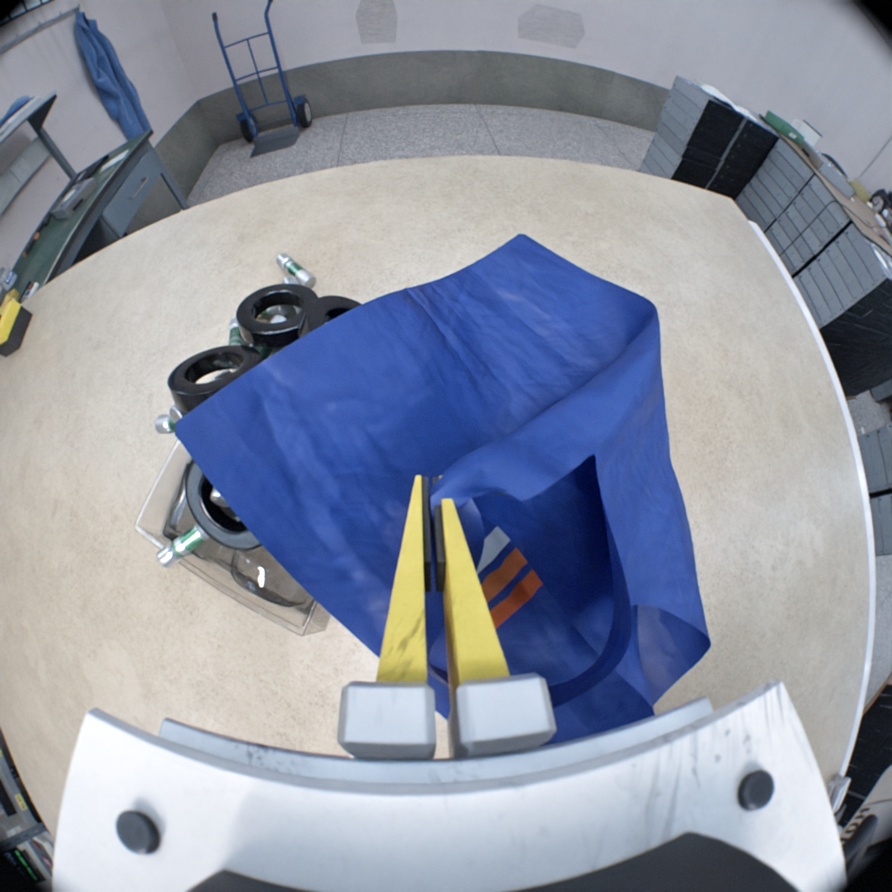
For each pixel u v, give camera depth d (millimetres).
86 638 183
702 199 352
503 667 51
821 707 157
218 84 1342
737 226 341
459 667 51
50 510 215
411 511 90
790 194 501
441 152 1686
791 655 185
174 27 733
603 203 325
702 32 911
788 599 202
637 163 1776
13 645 158
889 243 371
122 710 166
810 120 1157
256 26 1006
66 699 155
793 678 177
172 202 1492
